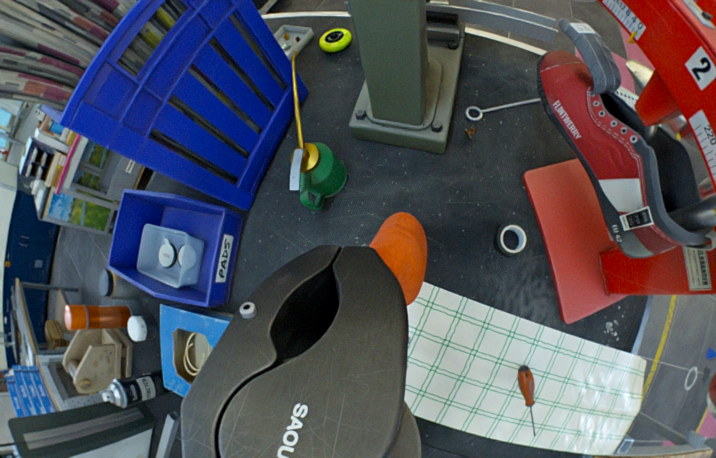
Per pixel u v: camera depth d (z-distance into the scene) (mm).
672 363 703
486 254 401
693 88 72
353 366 69
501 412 334
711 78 53
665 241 136
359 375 66
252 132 445
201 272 501
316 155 387
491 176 425
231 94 365
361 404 58
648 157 139
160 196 404
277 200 499
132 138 234
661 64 93
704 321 666
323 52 565
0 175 1193
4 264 1276
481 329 376
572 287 346
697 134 82
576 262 352
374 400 59
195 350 469
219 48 319
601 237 348
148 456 438
